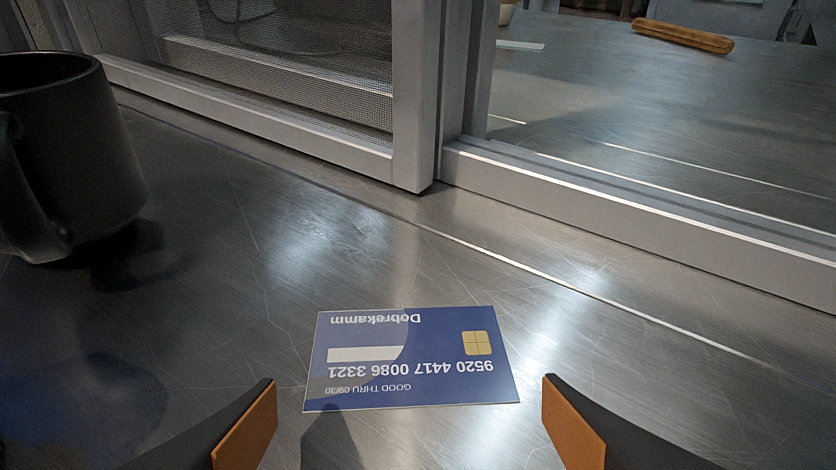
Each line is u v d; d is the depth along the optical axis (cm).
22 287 22.3
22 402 17.2
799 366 19.6
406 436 16.4
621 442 10.2
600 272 24.5
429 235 27.0
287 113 35.5
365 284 23.2
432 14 24.5
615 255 25.8
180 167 33.3
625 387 18.5
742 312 22.3
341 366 18.9
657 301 22.7
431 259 25.1
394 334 20.4
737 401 18.0
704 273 24.7
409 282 23.4
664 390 18.4
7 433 16.1
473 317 21.3
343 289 22.9
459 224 28.0
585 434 11.3
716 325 21.5
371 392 17.8
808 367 19.6
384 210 29.2
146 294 22.2
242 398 13.0
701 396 18.2
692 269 25.0
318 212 28.7
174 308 21.4
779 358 19.9
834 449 16.5
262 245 25.7
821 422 17.4
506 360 19.3
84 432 16.2
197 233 26.5
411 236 26.8
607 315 21.8
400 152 29.3
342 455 15.8
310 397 17.7
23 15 47.1
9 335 19.8
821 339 20.9
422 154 28.8
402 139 28.7
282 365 18.9
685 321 21.6
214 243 25.7
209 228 27.0
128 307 21.4
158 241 25.8
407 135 28.3
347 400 17.5
